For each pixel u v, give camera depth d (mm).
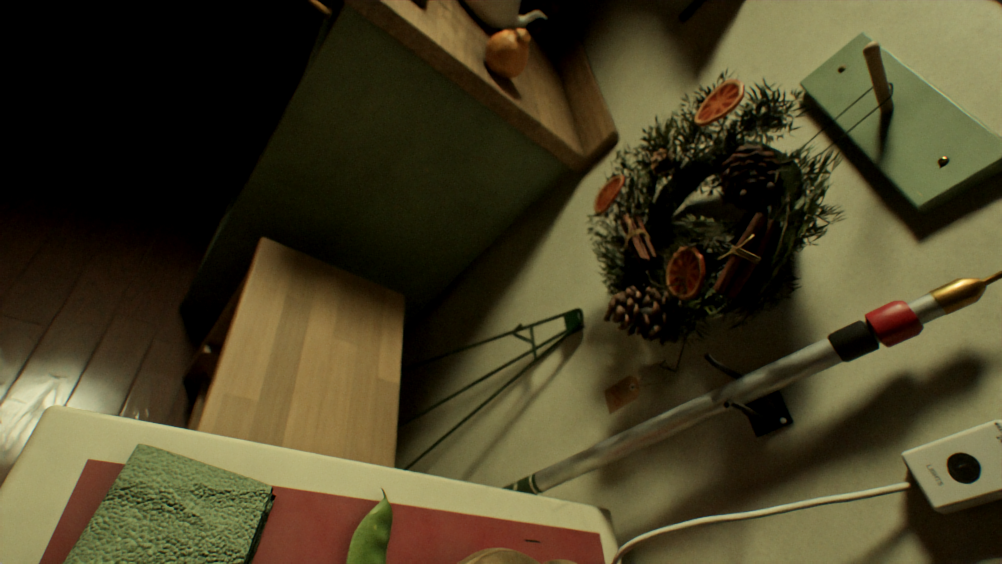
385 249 1039
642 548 561
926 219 465
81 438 297
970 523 369
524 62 800
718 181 598
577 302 804
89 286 1015
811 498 453
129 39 1433
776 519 468
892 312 412
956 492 363
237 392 647
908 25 548
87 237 1064
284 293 776
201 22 1680
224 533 299
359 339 826
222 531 299
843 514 430
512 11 910
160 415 975
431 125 835
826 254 524
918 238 464
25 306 925
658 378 629
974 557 361
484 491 476
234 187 1276
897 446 419
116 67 1350
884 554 400
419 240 1030
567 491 675
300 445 664
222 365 653
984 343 401
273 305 752
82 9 1379
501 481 785
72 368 922
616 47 1001
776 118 533
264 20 1543
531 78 945
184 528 288
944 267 440
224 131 1485
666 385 616
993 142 431
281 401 679
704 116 569
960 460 367
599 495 632
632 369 666
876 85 486
